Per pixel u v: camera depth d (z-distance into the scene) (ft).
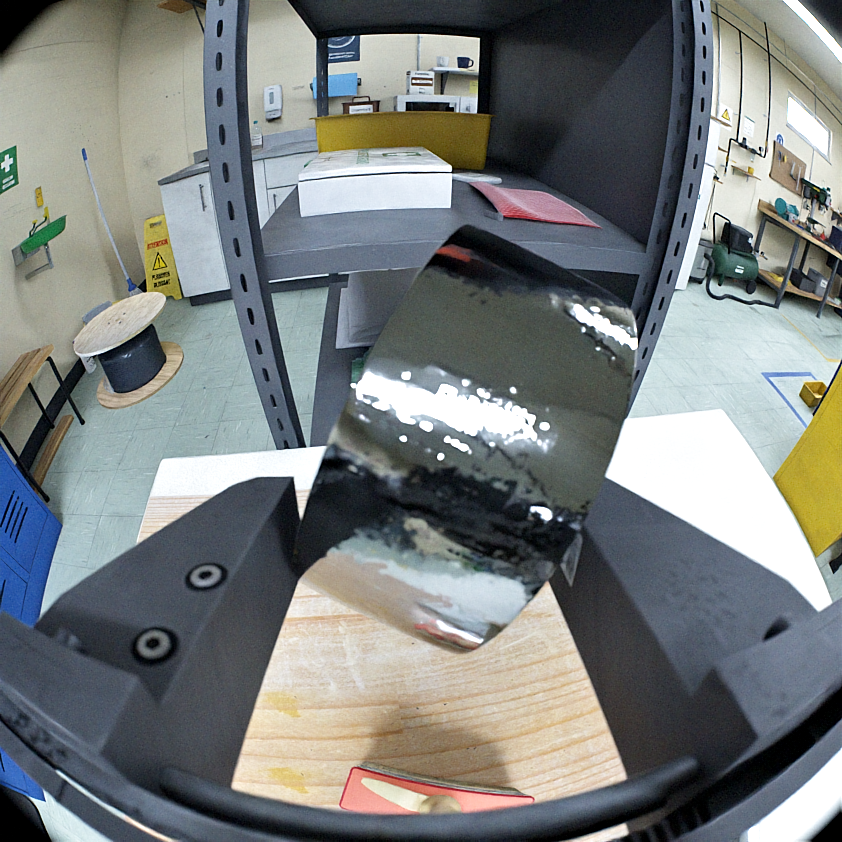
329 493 0.244
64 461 4.246
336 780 0.639
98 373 5.803
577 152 1.847
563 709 0.778
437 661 0.888
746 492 1.253
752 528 1.130
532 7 1.526
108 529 3.591
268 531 0.257
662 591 0.174
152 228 6.828
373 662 0.880
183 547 0.215
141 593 0.167
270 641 0.233
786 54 3.693
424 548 0.243
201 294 7.317
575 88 1.627
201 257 6.570
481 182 1.903
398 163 1.529
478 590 0.247
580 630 0.234
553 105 1.932
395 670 0.867
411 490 0.236
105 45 2.945
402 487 0.236
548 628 0.947
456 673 0.864
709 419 1.559
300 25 4.887
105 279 6.367
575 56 1.484
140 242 7.562
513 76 2.349
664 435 1.480
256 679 0.198
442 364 0.236
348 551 0.257
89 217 5.286
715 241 9.594
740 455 1.397
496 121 2.958
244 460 1.349
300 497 1.241
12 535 2.437
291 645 0.895
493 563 0.239
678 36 0.694
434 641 0.304
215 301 7.503
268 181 5.884
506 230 1.416
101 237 5.915
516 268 0.278
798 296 10.932
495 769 0.672
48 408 4.675
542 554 0.233
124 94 4.662
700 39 0.610
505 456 0.231
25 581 2.465
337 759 0.682
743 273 9.128
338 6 1.588
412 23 2.237
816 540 3.315
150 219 6.713
